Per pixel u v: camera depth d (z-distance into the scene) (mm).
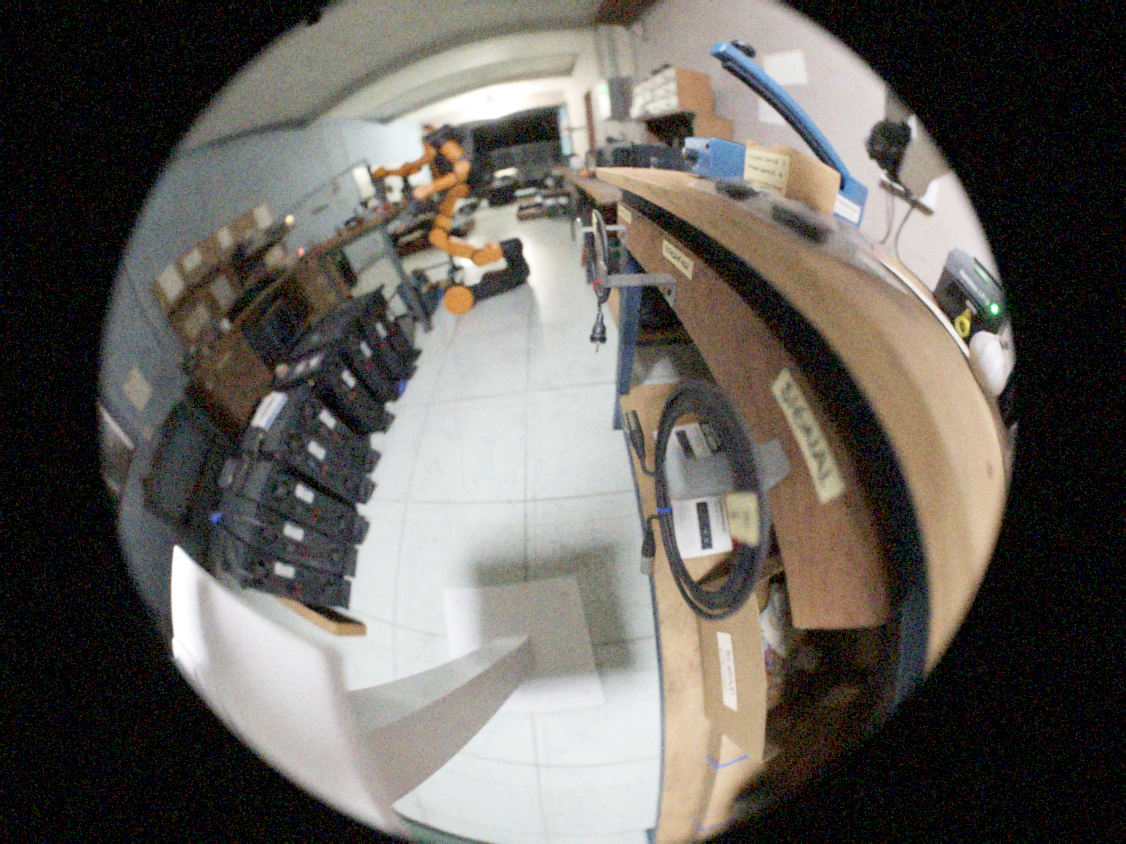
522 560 758
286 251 1765
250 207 957
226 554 286
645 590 651
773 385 132
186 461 611
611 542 764
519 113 5466
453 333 1577
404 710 112
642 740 308
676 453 118
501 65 1883
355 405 989
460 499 909
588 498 867
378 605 648
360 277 3154
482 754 291
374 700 113
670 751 191
